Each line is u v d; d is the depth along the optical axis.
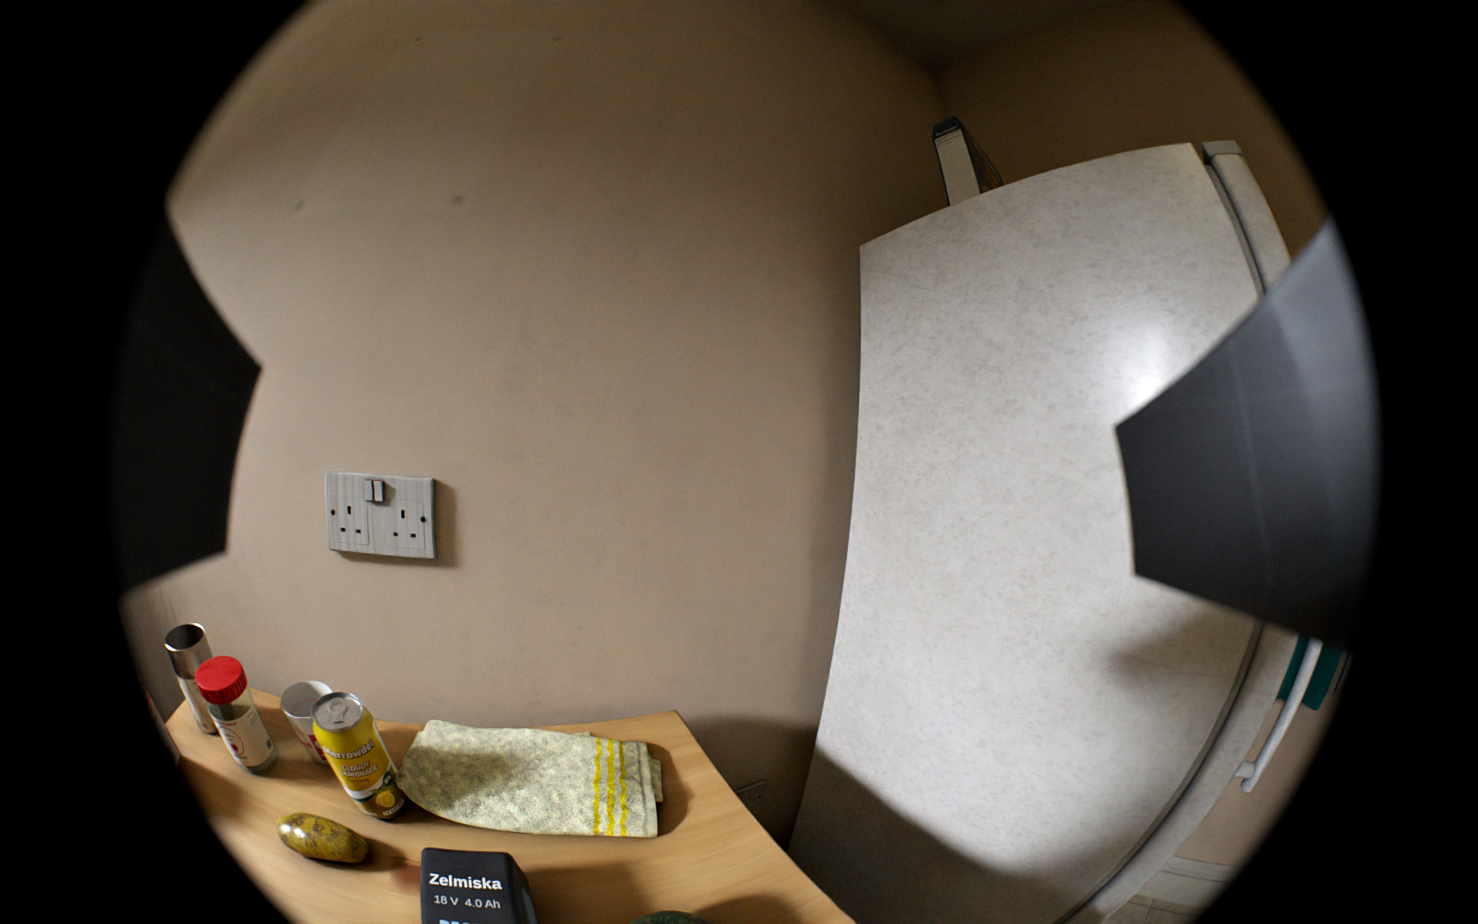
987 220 0.313
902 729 0.383
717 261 0.449
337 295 0.214
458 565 0.318
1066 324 0.253
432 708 0.287
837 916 0.132
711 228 0.441
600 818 0.208
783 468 0.518
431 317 0.286
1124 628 0.189
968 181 0.398
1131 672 0.171
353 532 0.244
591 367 0.384
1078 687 0.214
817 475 0.550
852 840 0.399
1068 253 0.237
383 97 0.157
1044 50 0.392
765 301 0.489
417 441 0.291
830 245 0.546
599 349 0.386
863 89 0.603
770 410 0.502
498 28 0.208
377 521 0.262
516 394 0.345
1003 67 0.569
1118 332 0.206
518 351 0.341
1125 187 0.156
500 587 0.342
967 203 0.331
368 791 0.109
